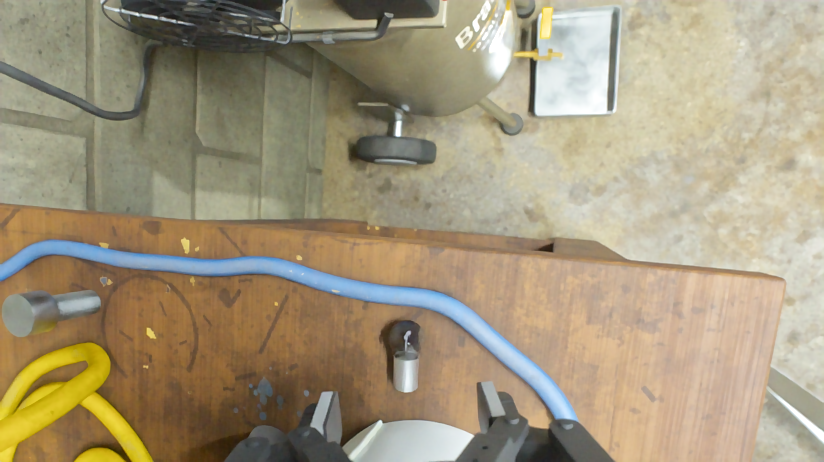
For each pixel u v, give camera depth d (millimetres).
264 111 1029
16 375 468
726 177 1052
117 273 419
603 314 312
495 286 330
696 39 1037
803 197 1016
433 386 350
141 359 422
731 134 1040
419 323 348
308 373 377
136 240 409
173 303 406
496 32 771
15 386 451
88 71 643
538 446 195
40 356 456
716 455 303
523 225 1184
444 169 1222
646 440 314
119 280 419
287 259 371
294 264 361
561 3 1103
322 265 364
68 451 460
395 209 1269
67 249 416
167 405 420
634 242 1119
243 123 961
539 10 1118
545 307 322
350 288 347
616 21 1073
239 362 394
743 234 1055
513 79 1151
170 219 413
